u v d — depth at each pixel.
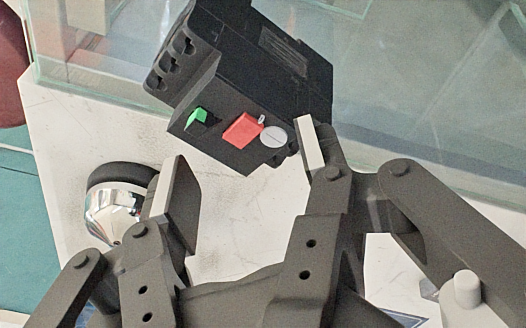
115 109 0.304
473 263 0.088
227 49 0.194
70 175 0.366
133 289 0.105
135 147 0.332
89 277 0.122
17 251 1.039
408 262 0.419
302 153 0.140
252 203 0.371
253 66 0.201
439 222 0.099
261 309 0.096
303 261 0.096
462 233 0.095
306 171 0.132
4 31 0.616
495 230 0.093
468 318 0.087
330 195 0.118
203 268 0.468
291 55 0.231
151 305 0.099
